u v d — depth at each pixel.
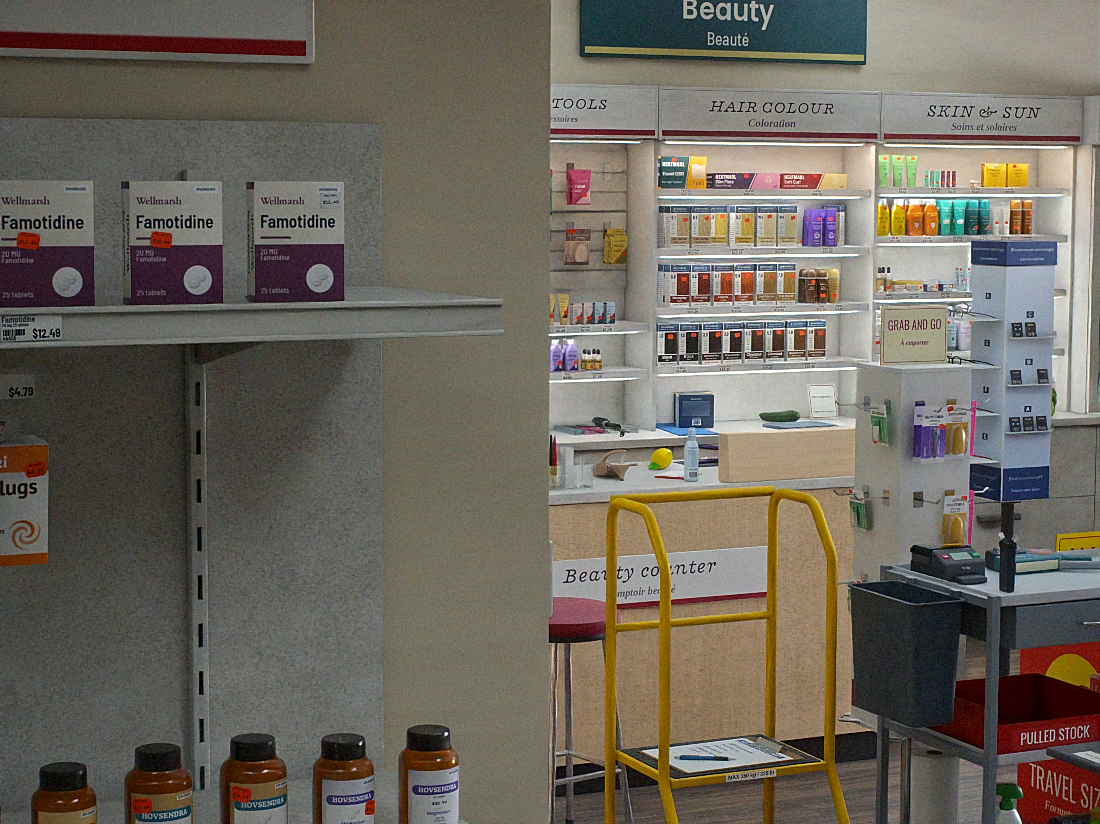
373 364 2.394
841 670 7.104
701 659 6.888
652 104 8.587
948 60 9.482
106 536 2.291
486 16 2.426
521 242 2.467
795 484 6.965
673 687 6.855
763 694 6.992
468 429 2.461
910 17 9.385
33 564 2.087
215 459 2.331
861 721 5.853
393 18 2.382
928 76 9.448
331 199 2.035
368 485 2.404
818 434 6.996
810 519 7.005
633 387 8.887
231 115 2.318
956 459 5.713
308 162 2.344
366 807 2.107
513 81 2.446
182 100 2.296
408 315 2.063
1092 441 9.429
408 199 2.408
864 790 6.838
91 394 2.271
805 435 6.977
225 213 2.312
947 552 5.371
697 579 6.850
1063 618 5.138
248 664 2.366
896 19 9.357
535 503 2.503
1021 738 5.176
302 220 2.027
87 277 1.948
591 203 8.806
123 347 2.280
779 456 6.944
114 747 2.314
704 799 6.731
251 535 2.355
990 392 7.656
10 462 2.057
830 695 5.173
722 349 8.918
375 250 2.384
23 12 2.207
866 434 5.779
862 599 5.260
